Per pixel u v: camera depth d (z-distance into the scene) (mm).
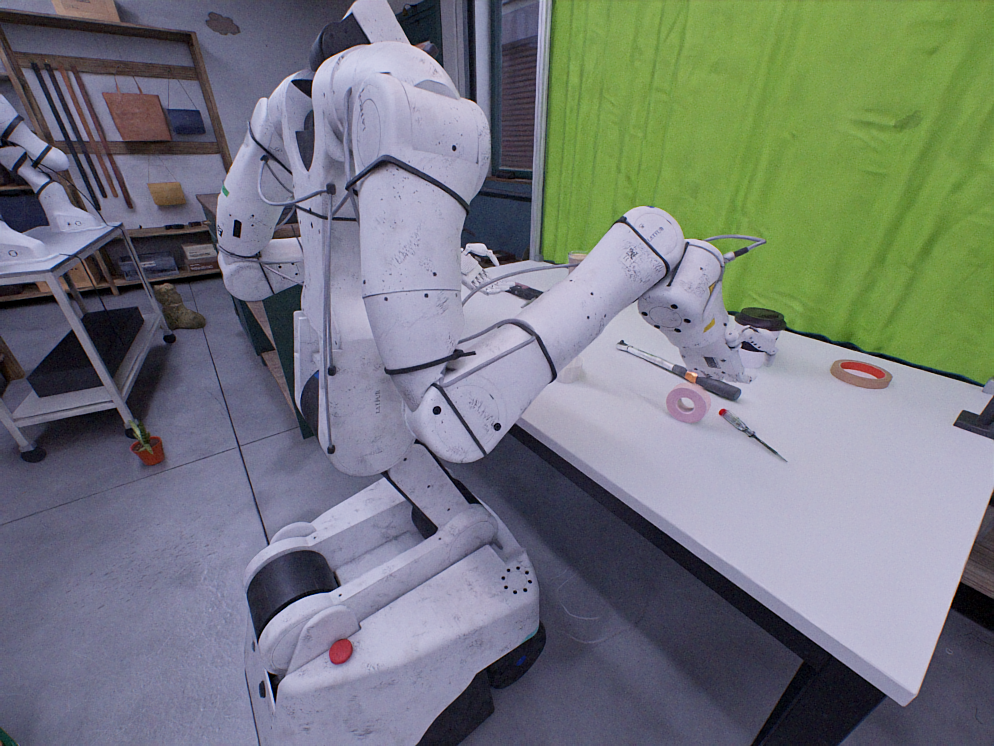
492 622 824
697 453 659
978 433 703
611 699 1018
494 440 401
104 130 3554
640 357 958
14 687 1036
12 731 958
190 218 4130
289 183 709
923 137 814
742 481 604
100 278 3832
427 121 347
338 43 465
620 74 1262
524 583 875
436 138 354
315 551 875
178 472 1718
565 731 962
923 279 881
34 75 3223
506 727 968
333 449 617
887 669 387
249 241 742
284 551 842
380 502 984
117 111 3449
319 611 743
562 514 1529
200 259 4032
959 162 789
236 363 2577
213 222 2160
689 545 525
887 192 889
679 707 1004
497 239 3318
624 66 1249
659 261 459
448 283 371
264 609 749
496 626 834
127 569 1325
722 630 1164
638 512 580
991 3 709
